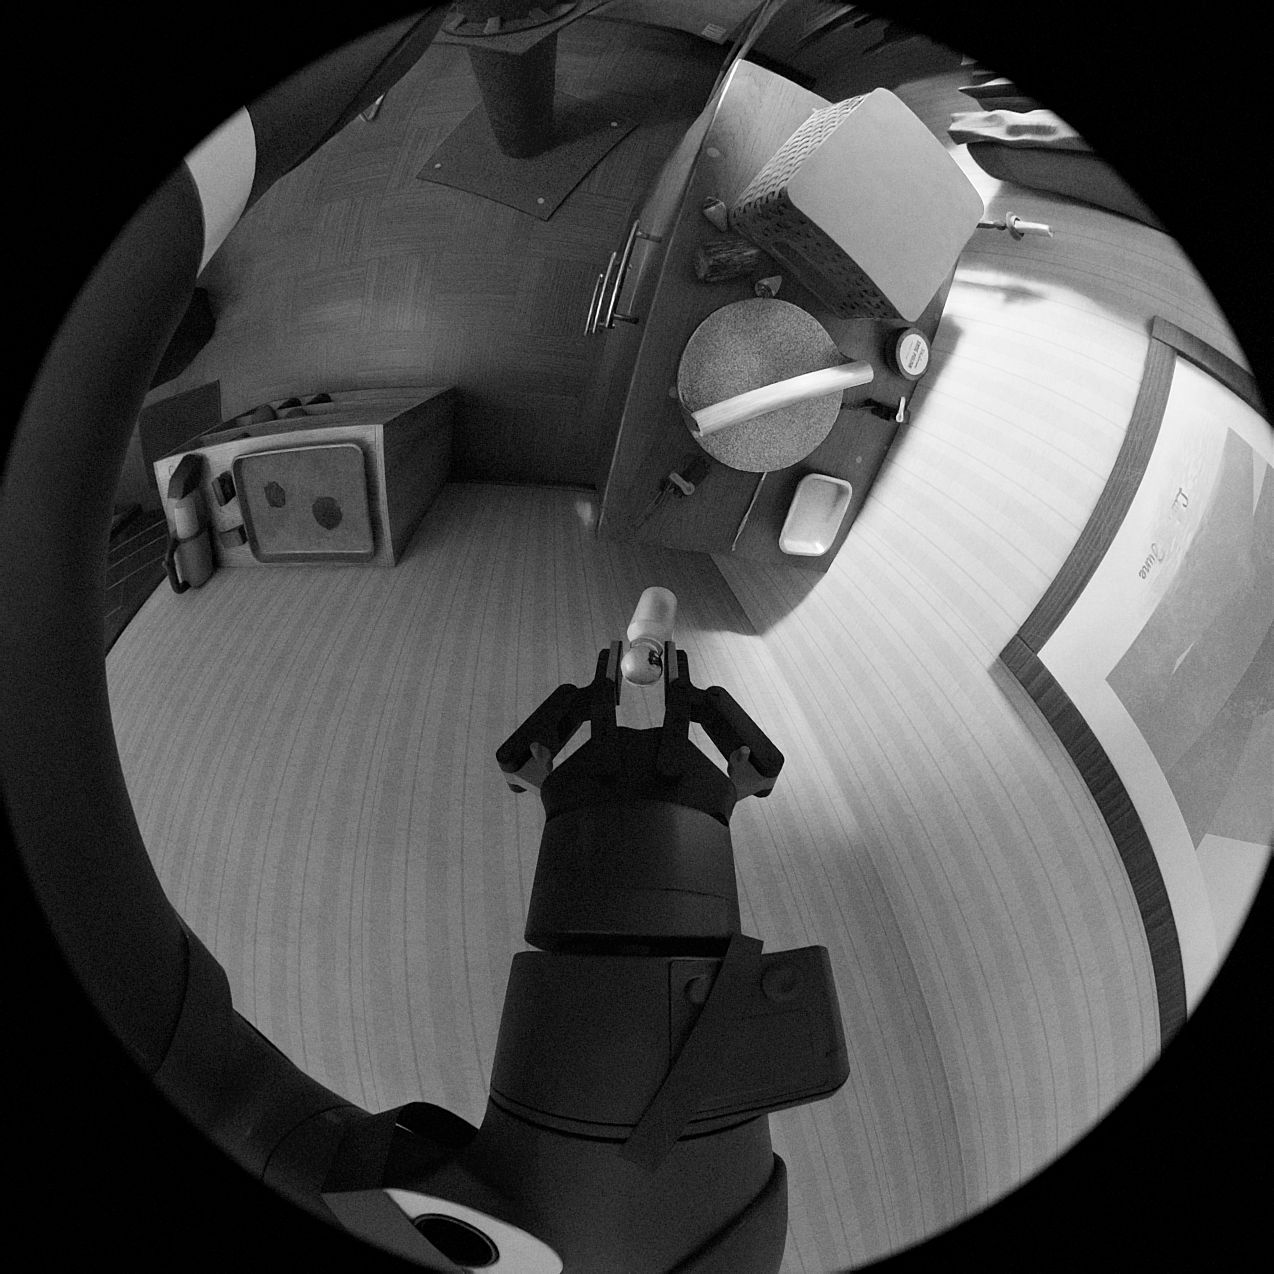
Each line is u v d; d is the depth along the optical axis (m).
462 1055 0.184
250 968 0.139
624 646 0.676
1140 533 0.125
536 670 0.584
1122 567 0.151
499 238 0.597
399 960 0.239
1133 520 0.131
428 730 0.454
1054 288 0.117
